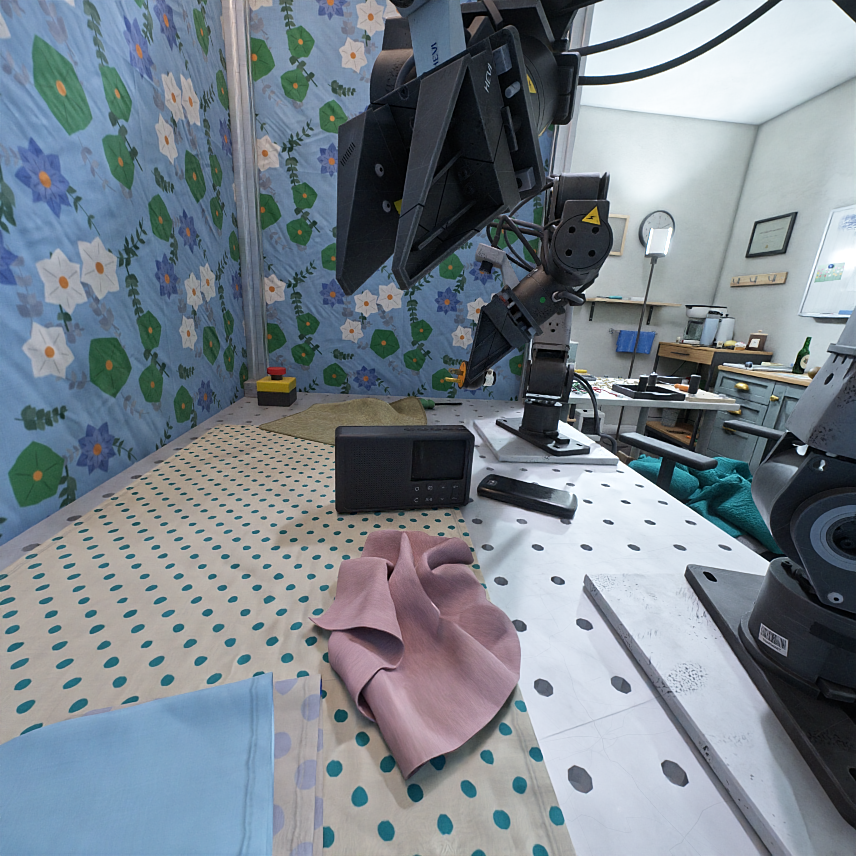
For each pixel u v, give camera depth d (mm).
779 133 2731
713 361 2690
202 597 301
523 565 366
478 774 197
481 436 738
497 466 598
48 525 380
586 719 229
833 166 2380
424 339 991
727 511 1042
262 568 338
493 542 400
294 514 426
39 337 378
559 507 458
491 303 472
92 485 452
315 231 897
